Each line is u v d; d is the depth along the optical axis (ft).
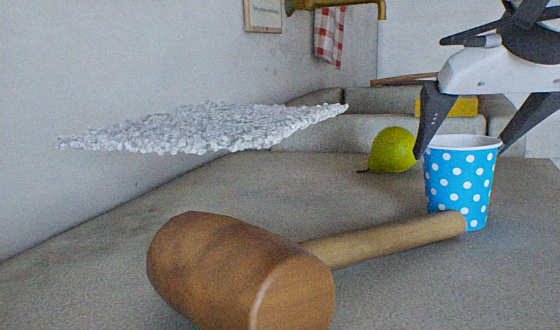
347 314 1.233
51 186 1.931
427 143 1.685
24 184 1.817
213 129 1.555
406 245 1.486
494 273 1.434
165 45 2.632
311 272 1.007
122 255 1.651
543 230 1.745
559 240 1.658
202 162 3.049
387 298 1.304
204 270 1.042
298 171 2.675
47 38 1.897
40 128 1.873
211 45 3.119
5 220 1.753
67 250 1.720
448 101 1.508
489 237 1.691
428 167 1.761
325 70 5.925
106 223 1.971
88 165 2.111
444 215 1.629
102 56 2.175
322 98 4.840
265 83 4.020
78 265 1.593
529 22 1.194
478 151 1.669
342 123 3.232
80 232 1.886
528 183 2.305
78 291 1.421
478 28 1.274
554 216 1.877
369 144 3.210
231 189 2.374
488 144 1.817
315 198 2.179
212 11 3.123
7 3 1.741
